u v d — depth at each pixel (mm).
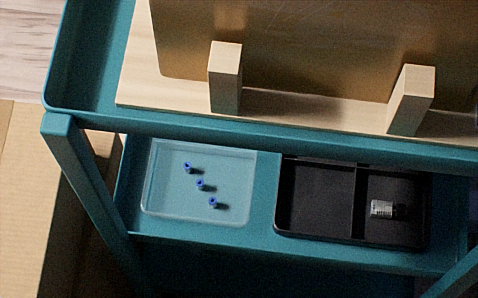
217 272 1306
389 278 1306
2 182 920
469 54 587
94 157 1096
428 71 595
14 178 922
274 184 1029
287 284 1300
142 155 1043
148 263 1310
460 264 874
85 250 1053
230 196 1022
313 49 607
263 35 599
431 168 645
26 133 945
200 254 1318
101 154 1107
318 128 661
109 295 1237
